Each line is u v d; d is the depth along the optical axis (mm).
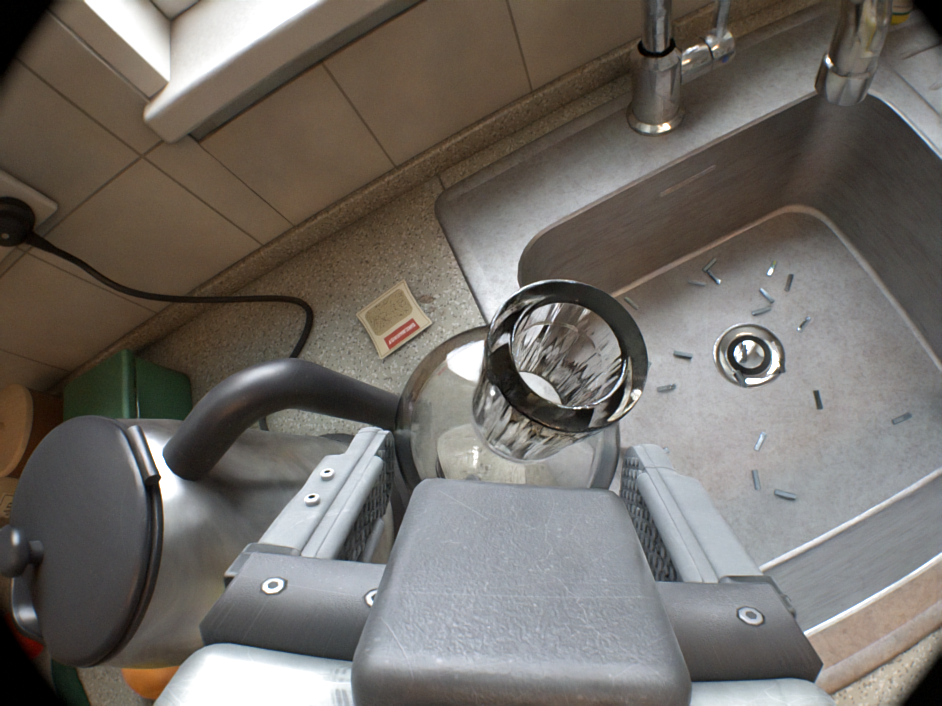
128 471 188
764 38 424
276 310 491
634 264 533
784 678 63
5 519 531
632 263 530
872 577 298
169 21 356
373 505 143
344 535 109
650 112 405
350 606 73
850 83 193
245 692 56
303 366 224
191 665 59
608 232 464
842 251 506
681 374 518
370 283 466
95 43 270
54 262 390
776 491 450
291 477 269
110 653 171
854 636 266
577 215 425
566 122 460
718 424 491
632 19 411
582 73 439
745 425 483
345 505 118
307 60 347
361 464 138
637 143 427
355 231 493
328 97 374
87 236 385
